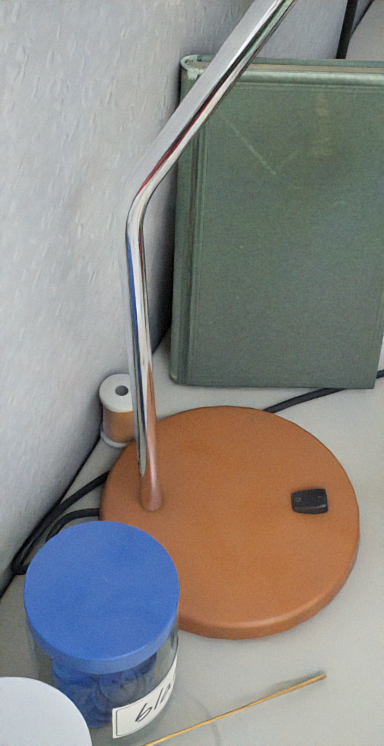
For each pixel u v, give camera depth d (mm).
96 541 521
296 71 591
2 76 418
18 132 446
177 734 563
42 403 583
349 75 592
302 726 583
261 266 662
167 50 572
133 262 481
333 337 695
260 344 696
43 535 646
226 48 403
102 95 513
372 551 651
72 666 494
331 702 592
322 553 627
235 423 680
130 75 536
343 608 627
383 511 668
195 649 607
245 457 660
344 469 667
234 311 681
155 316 723
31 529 640
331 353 702
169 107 605
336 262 662
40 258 513
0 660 597
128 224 464
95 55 490
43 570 510
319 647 611
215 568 615
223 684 595
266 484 647
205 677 597
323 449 673
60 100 473
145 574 512
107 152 544
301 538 630
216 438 670
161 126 604
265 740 577
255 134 611
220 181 627
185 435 671
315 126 609
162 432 674
